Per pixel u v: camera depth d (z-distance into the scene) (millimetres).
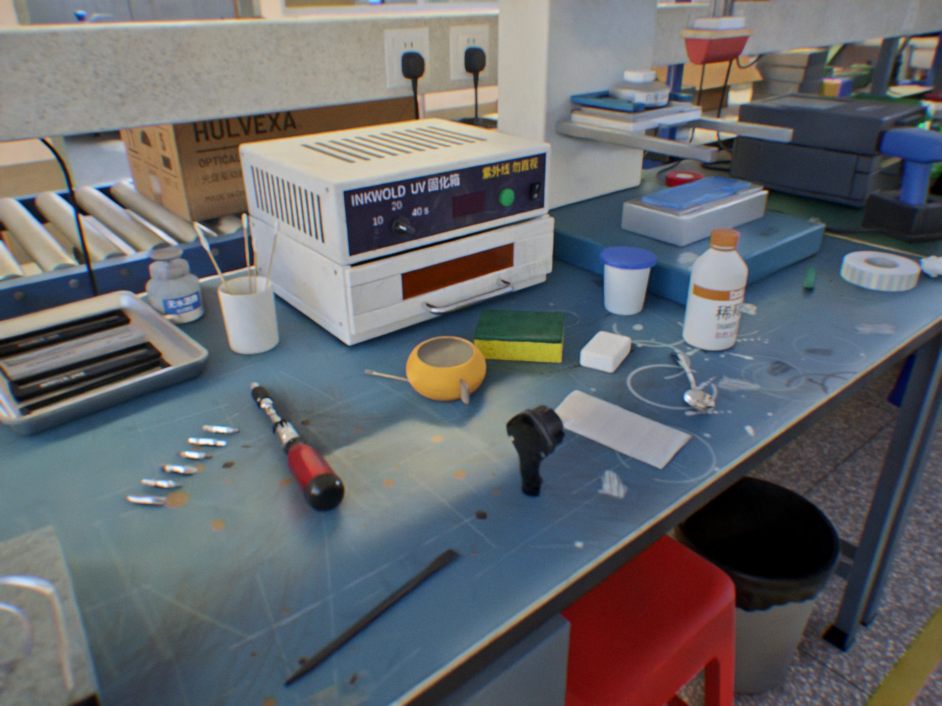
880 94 2387
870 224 1220
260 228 947
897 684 1291
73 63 852
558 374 781
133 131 1416
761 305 944
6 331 854
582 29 1078
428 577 515
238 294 845
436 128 1015
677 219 996
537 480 586
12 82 821
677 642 829
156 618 484
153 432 685
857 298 963
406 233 817
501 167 882
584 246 1046
